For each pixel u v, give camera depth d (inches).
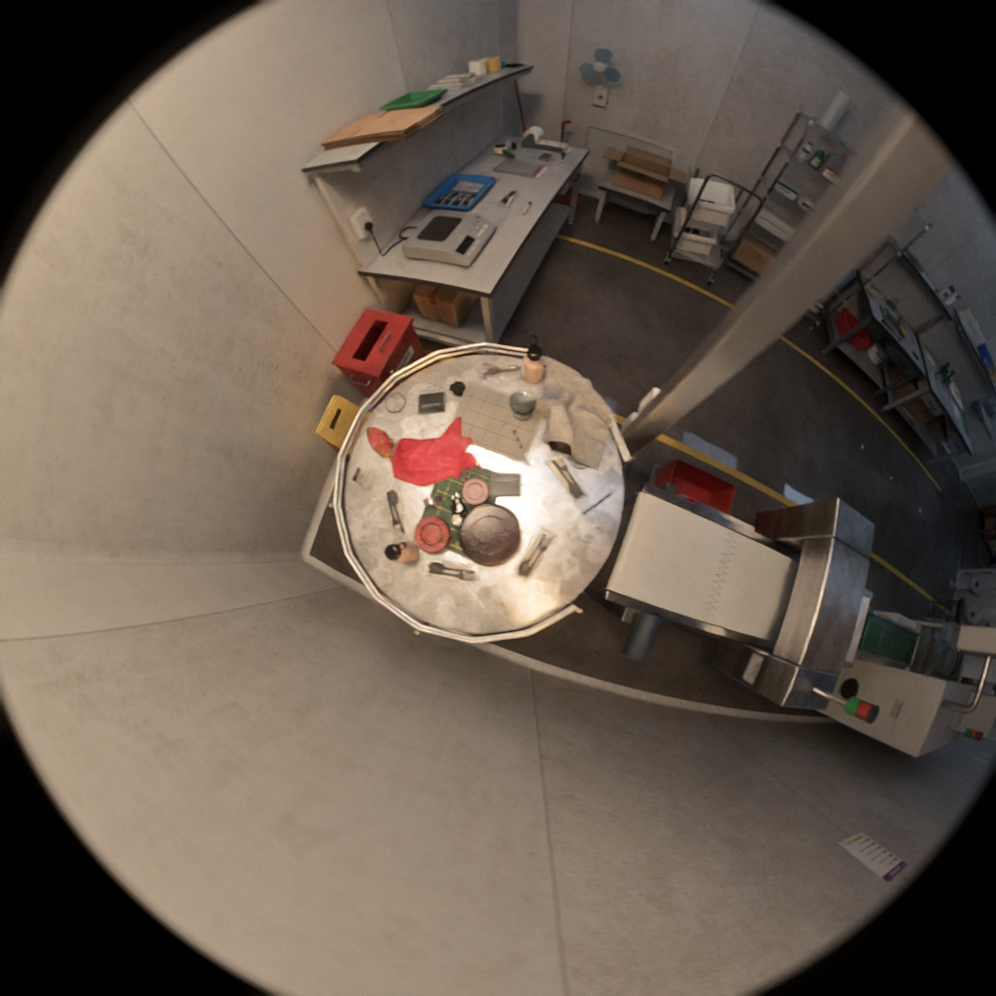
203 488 37.01
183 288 21.17
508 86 46.98
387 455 42.48
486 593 40.68
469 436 43.57
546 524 41.89
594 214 87.89
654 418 34.72
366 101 24.27
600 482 42.61
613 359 78.38
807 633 26.26
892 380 71.39
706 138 48.69
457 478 42.76
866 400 77.77
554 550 41.40
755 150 43.44
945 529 68.71
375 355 56.26
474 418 43.94
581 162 57.62
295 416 54.39
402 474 42.78
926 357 50.10
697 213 63.15
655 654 67.70
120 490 21.39
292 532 65.11
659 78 34.66
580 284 82.26
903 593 66.10
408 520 42.11
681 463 52.11
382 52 16.61
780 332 15.31
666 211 70.16
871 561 68.89
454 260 47.92
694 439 75.14
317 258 40.67
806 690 24.69
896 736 22.45
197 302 24.33
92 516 17.10
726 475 73.74
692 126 46.82
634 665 67.43
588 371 77.85
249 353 37.47
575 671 67.52
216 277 25.15
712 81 28.14
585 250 84.62
